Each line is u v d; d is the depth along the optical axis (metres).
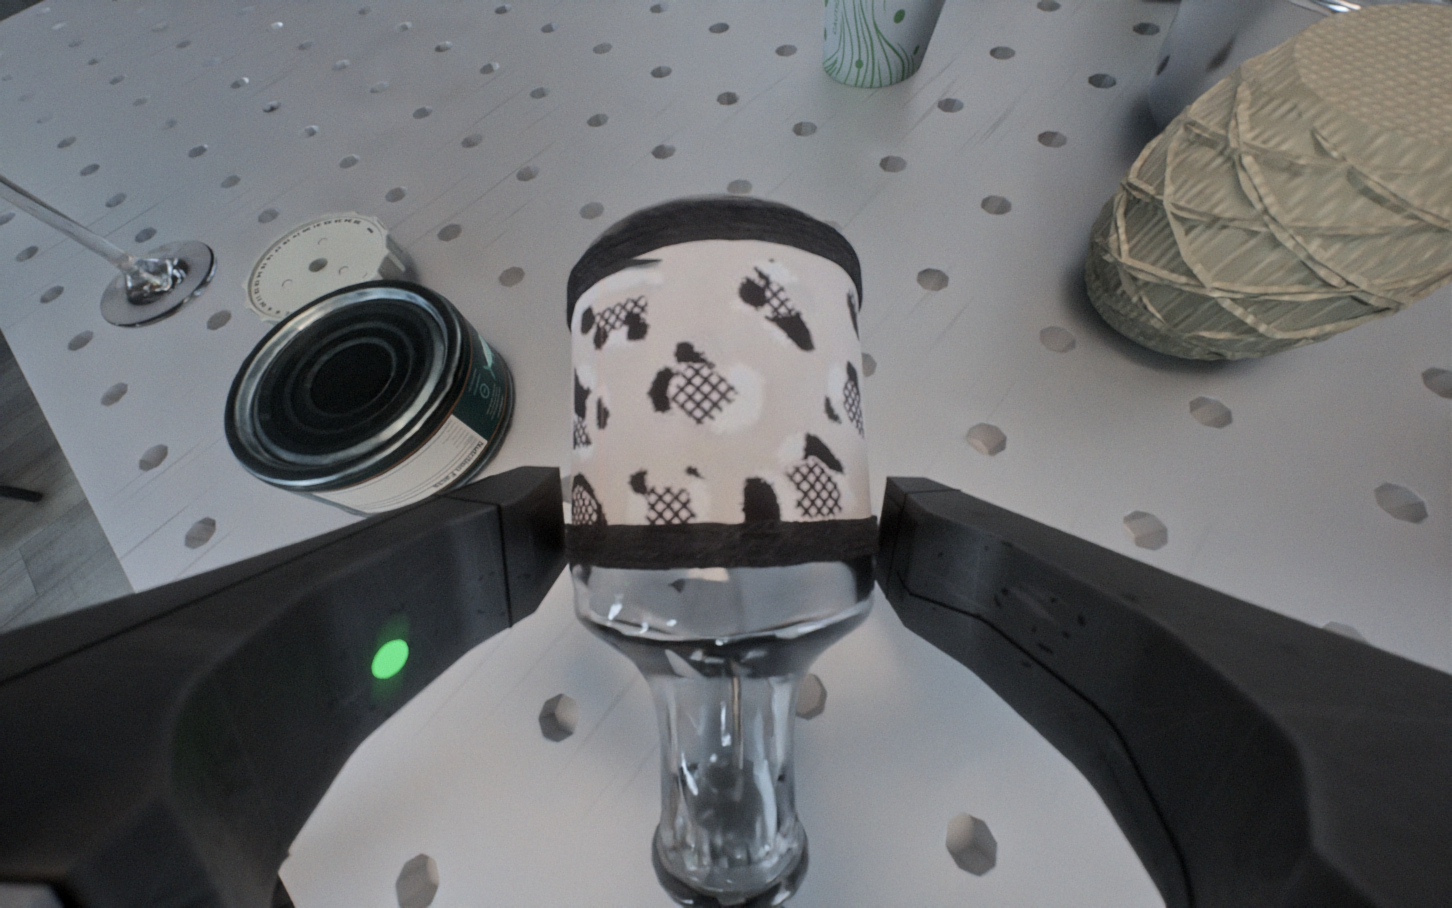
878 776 0.115
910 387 0.157
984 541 0.069
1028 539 0.067
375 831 0.121
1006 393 0.153
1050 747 0.113
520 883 0.113
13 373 1.265
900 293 0.174
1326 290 0.108
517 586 0.082
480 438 0.154
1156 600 0.052
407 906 0.115
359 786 0.125
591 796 0.119
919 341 0.164
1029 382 0.153
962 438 0.148
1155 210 0.125
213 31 0.328
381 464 0.130
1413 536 0.124
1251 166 0.106
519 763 0.124
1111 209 0.145
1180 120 0.124
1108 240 0.142
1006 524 0.072
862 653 0.126
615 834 0.115
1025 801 0.110
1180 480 0.136
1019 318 0.164
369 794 0.124
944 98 0.217
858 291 0.096
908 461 0.147
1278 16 0.136
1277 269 0.110
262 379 0.148
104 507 0.171
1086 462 0.141
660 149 0.226
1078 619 0.056
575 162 0.225
